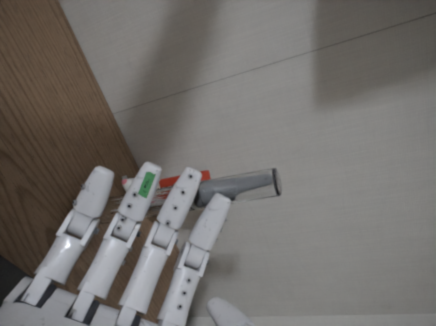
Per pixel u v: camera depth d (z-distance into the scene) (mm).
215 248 323
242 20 214
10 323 103
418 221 252
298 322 334
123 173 271
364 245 276
